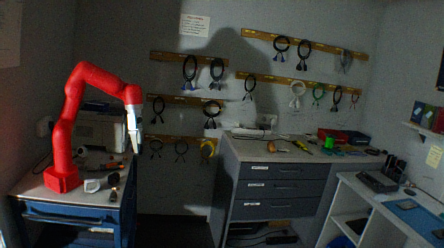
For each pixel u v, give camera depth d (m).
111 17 1.677
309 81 2.040
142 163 2.013
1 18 0.784
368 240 1.446
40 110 1.252
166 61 1.831
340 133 2.144
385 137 1.959
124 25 1.709
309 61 2.016
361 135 2.202
